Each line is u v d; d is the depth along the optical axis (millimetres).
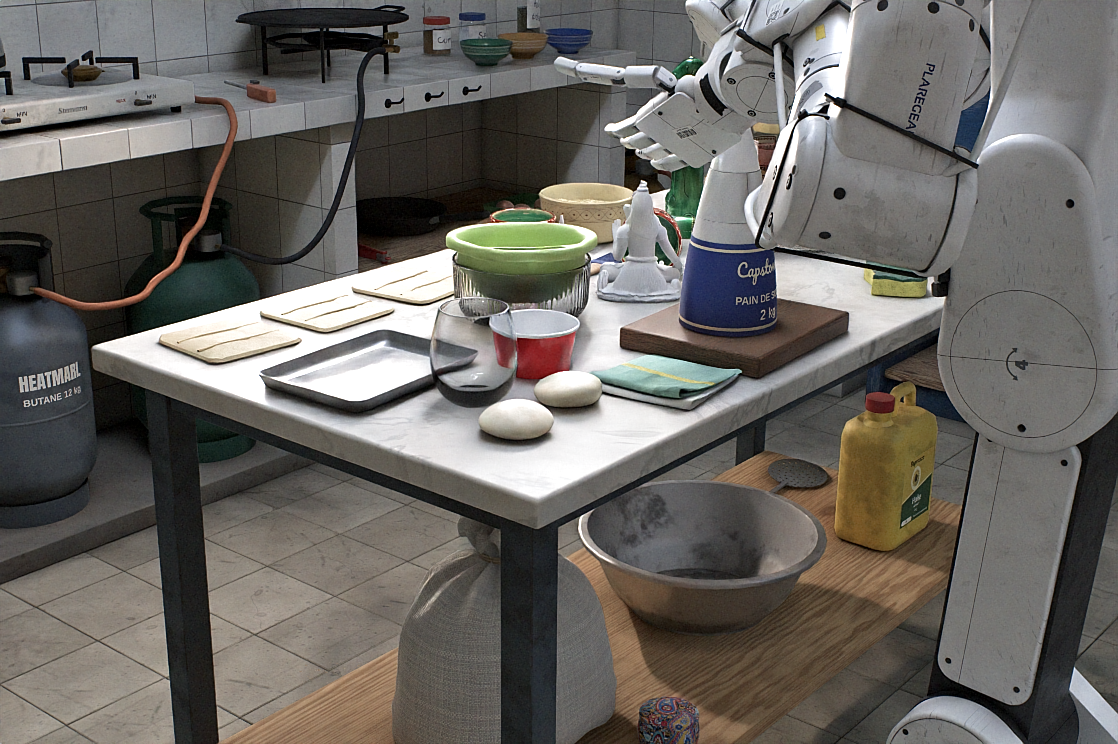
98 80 3071
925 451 2403
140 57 3483
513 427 1419
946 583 2325
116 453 3474
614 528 2287
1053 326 1216
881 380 3938
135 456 3458
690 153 1459
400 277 1949
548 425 1436
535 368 1595
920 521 2450
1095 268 1184
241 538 3168
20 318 2975
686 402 1515
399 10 3716
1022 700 1381
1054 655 1384
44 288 3021
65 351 3019
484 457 1394
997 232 1226
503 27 4426
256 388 1566
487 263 1719
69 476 3089
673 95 1395
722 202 1639
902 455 2341
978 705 1406
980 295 1250
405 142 4214
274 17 3565
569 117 4221
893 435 2337
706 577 2300
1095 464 1310
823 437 3750
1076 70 1206
